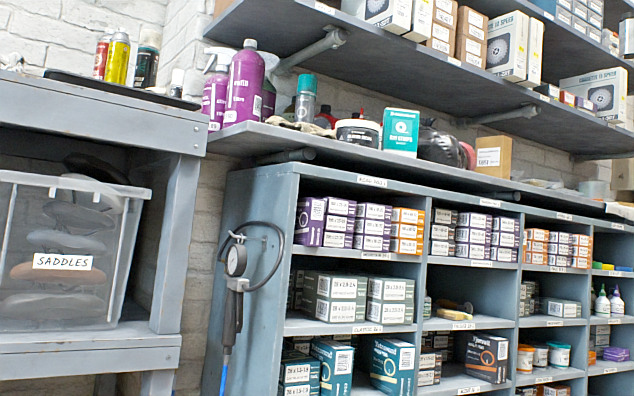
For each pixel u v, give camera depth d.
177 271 0.956
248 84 1.080
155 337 0.912
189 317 1.208
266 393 0.932
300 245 0.974
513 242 1.345
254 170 1.119
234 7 1.068
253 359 0.996
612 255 1.879
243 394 1.012
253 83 1.086
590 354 1.624
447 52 1.274
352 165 1.225
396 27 1.128
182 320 1.198
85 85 0.871
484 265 1.283
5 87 0.791
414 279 1.171
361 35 1.145
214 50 1.221
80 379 1.389
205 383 1.190
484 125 1.852
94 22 1.442
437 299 1.598
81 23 1.422
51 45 1.377
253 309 1.028
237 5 1.054
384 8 1.139
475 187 1.420
